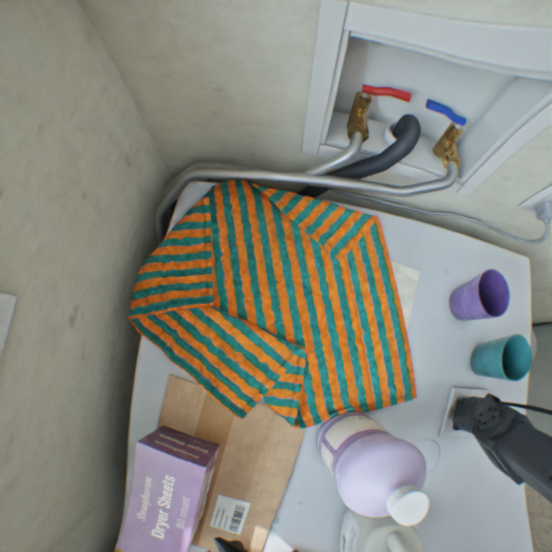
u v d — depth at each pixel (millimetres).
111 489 426
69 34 214
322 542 344
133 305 419
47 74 202
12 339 219
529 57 196
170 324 415
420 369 412
